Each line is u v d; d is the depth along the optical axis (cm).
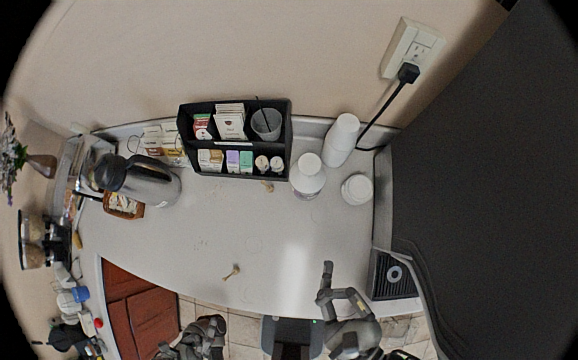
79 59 13.8
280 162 49.2
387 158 44.6
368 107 41.7
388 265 45.9
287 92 39.6
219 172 54.4
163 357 26.4
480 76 13.1
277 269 50.7
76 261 47.2
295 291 49.4
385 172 45.5
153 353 71.2
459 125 19.0
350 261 51.1
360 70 30.2
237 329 124.7
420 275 25.0
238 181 55.6
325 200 54.5
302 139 58.1
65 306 27.9
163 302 101.4
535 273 5.9
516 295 7.3
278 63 30.5
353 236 52.5
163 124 47.1
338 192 54.9
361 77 32.0
